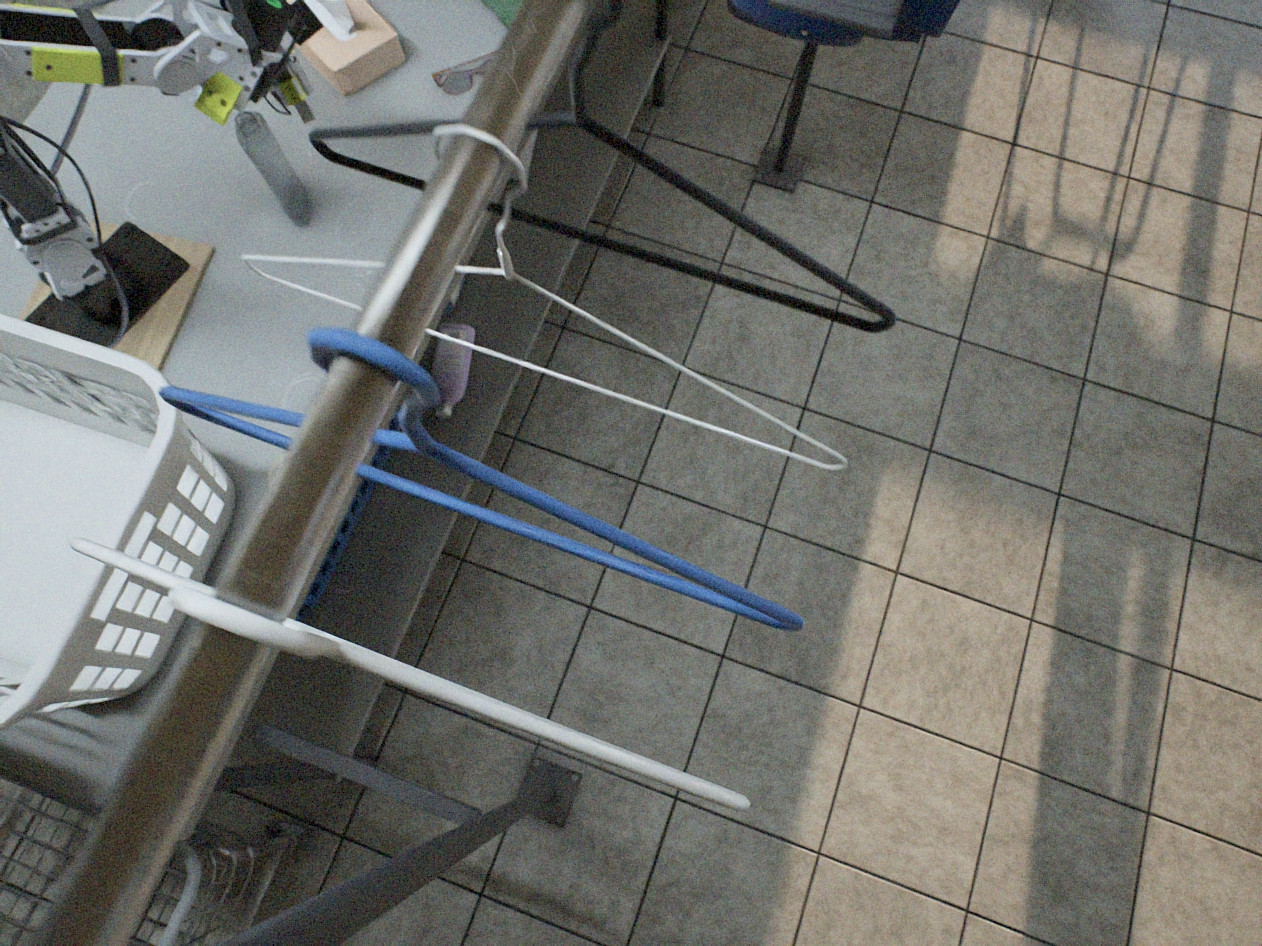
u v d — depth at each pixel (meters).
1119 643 1.937
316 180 1.306
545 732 0.398
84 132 1.333
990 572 1.987
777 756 1.861
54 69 0.892
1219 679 1.912
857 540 2.010
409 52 1.383
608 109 2.097
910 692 1.903
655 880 1.784
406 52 1.383
